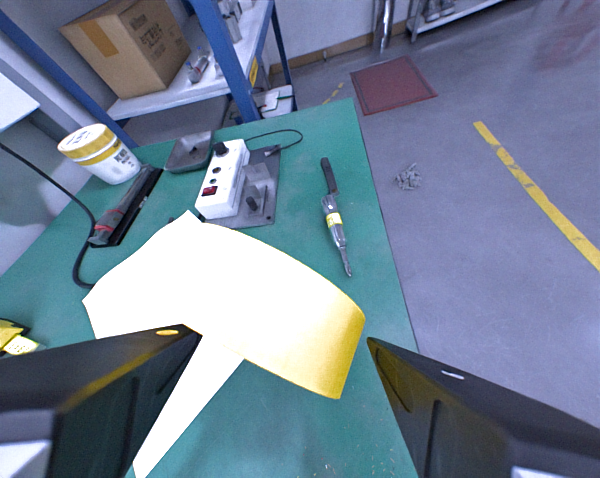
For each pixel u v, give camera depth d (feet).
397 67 7.111
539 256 3.232
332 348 0.254
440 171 4.481
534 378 2.584
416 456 0.196
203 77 2.076
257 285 0.231
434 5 7.366
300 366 0.225
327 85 7.697
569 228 3.353
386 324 0.768
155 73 2.020
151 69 1.997
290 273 0.244
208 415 0.750
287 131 1.617
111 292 1.122
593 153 3.922
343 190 1.164
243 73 1.814
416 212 4.090
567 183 3.734
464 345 2.859
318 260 0.969
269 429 0.690
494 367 2.692
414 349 0.711
